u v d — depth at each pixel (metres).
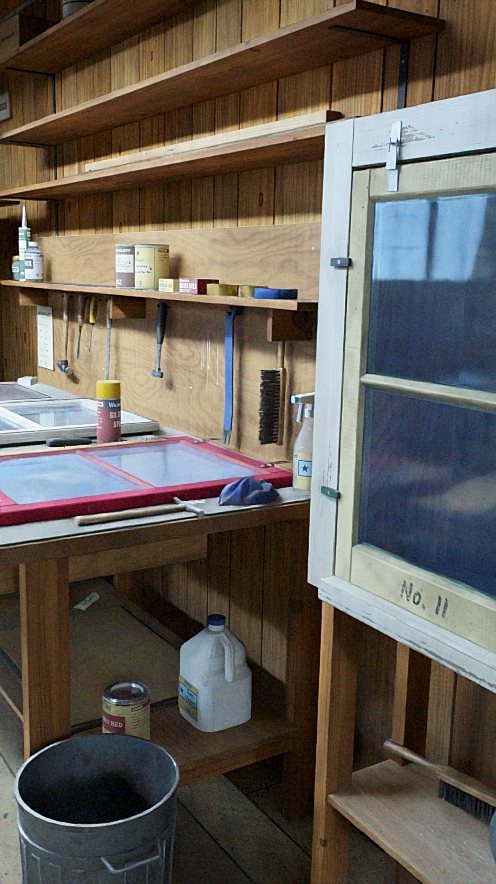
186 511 1.842
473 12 1.749
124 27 2.895
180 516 1.804
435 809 1.741
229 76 2.291
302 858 2.070
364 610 1.523
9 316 4.421
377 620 1.495
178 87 2.446
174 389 2.760
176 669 2.372
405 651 1.844
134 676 2.326
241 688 2.098
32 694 1.751
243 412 2.423
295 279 2.163
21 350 4.309
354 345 1.538
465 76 1.779
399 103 1.939
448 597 1.396
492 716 1.867
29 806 1.692
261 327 2.310
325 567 1.668
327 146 1.554
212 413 2.569
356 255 1.512
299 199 2.285
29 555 1.627
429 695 2.028
